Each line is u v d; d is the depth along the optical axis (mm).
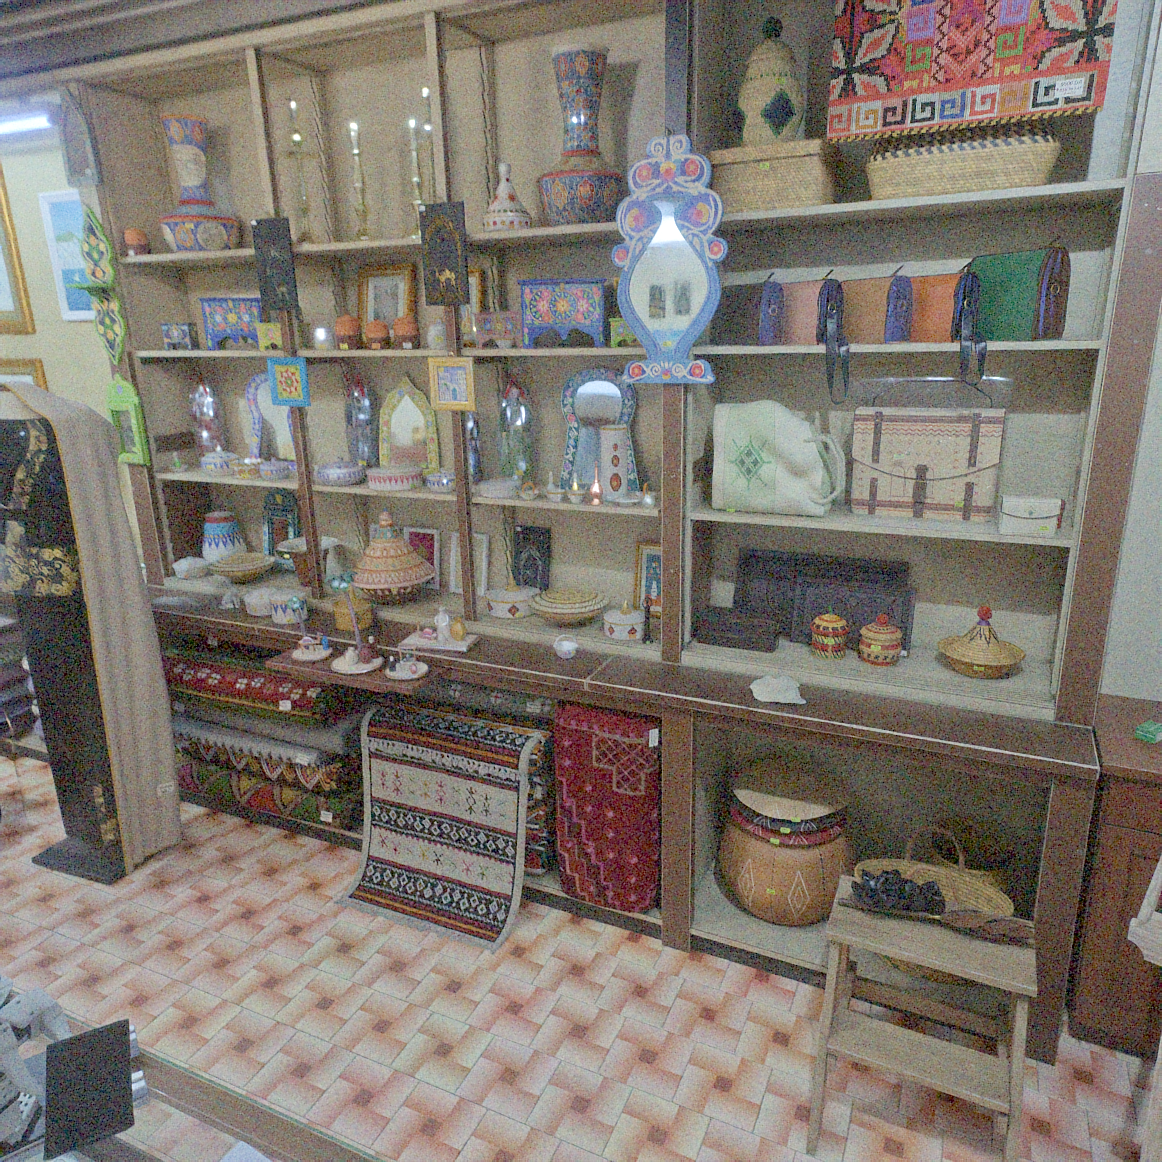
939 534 2203
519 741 2711
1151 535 2258
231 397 3489
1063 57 1816
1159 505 2234
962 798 2638
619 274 2669
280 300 2856
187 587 3436
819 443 2387
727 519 2434
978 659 2313
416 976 2549
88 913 2873
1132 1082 2169
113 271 3145
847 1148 2004
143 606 2938
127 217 3202
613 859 2600
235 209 3235
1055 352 2233
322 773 3092
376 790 2951
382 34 2558
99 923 2823
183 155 3037
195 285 3416
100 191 3103
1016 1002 1927
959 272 2075
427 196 2882
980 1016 2175
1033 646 2437
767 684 2362
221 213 3096
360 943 2691
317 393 3297
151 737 3027
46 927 2814
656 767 2520
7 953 2705
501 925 2728
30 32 3064
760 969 2540
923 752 2146
